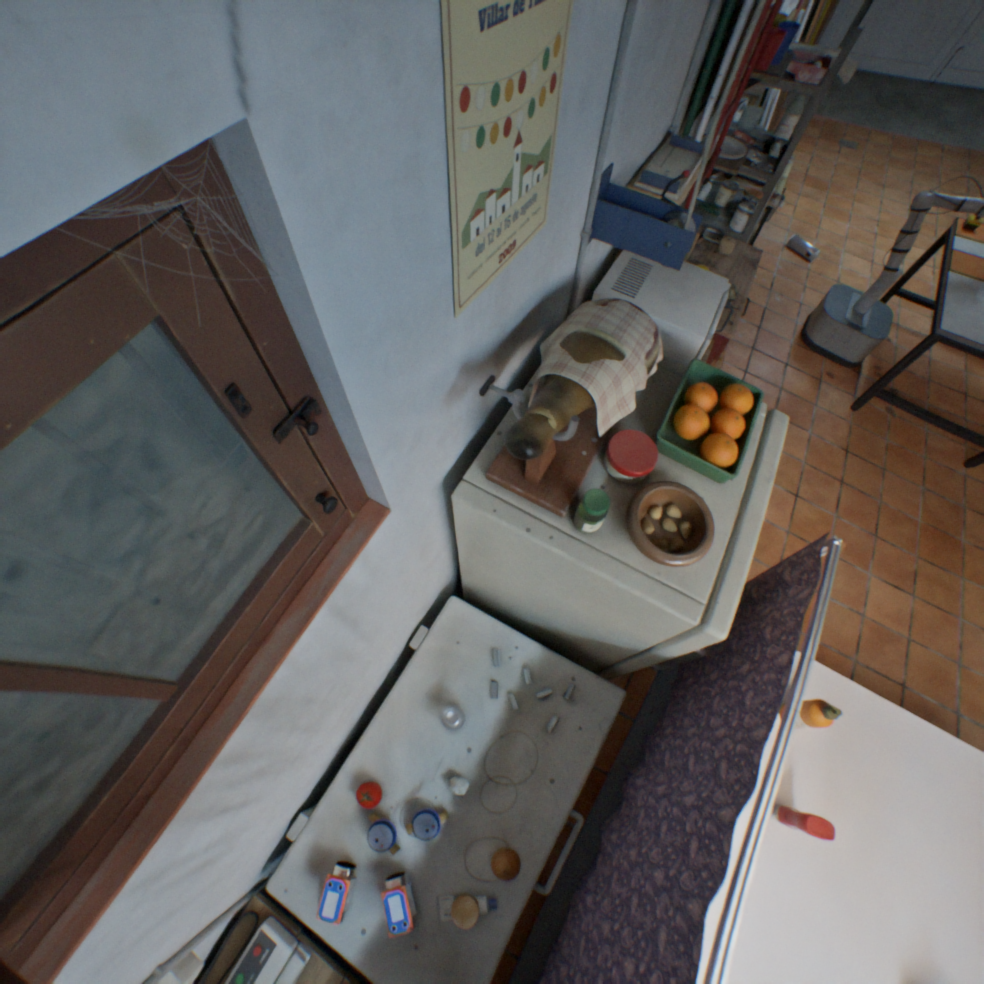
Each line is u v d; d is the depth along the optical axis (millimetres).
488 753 1173
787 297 3312
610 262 1423
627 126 922
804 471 2571
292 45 256
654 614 842
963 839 1154
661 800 962
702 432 913
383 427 623
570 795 1122
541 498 871
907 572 2272
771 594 1059
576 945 947
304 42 261
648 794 1041
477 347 784
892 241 3738
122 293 283
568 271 1051
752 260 2182
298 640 682
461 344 720
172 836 582
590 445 925
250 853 932
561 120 634
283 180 301
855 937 1061
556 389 721
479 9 373
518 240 702
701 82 1275
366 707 1276
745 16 1127
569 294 1157
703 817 773
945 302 2245
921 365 3004
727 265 2152
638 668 1195
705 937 1060
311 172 318
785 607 943
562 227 870
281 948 954
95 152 201
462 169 479
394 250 457
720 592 810
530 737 1192
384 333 518
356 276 426
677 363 1063
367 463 656
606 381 765
